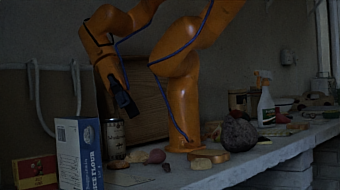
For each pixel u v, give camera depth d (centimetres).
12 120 101.4
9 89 100.8
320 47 327.5
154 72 137.2
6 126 100.3
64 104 113.6
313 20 322.2
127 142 156.4
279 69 272.5
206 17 130.3
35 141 106.3
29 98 105.1
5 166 100.0
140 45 174.8
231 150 133.1
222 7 131.5
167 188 97.9
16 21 131.4
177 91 141.4
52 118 111.0
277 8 272.7
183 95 141.0
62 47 145.2
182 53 132.0
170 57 133.4
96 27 135.0
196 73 143.5
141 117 165.2
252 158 125.3
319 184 237.1
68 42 147.2
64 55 145.9
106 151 132.3
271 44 264.4
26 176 95.1
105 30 135.3
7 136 100.4
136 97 166.1
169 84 144.8
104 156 132.7
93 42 135.5
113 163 120.4
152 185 101.2
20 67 103.3
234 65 229.9
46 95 110.0
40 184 97.5
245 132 133.3
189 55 140.6
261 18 255.1
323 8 428.2
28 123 104.6
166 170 113.0
